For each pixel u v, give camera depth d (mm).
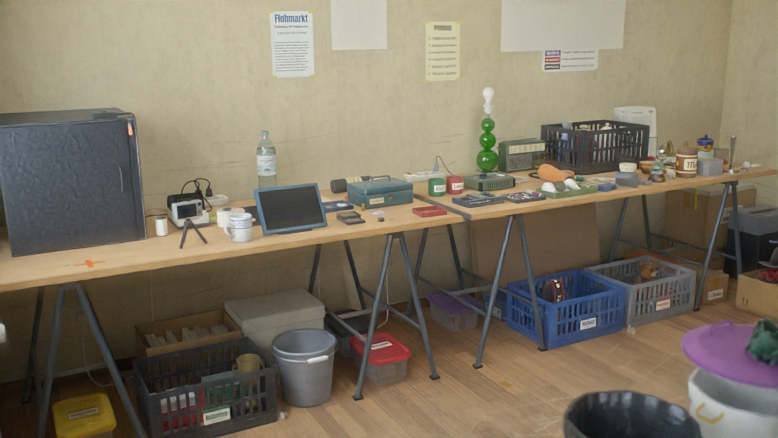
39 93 2973
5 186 2486
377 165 3776
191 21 3192
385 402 3048
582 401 1923
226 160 3397
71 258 2532
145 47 3126
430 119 3867
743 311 3983
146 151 3219
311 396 3002
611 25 4310
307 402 3007
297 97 3494
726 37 4794
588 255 4471
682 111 4748
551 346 3534
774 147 4623
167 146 3257
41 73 2961
